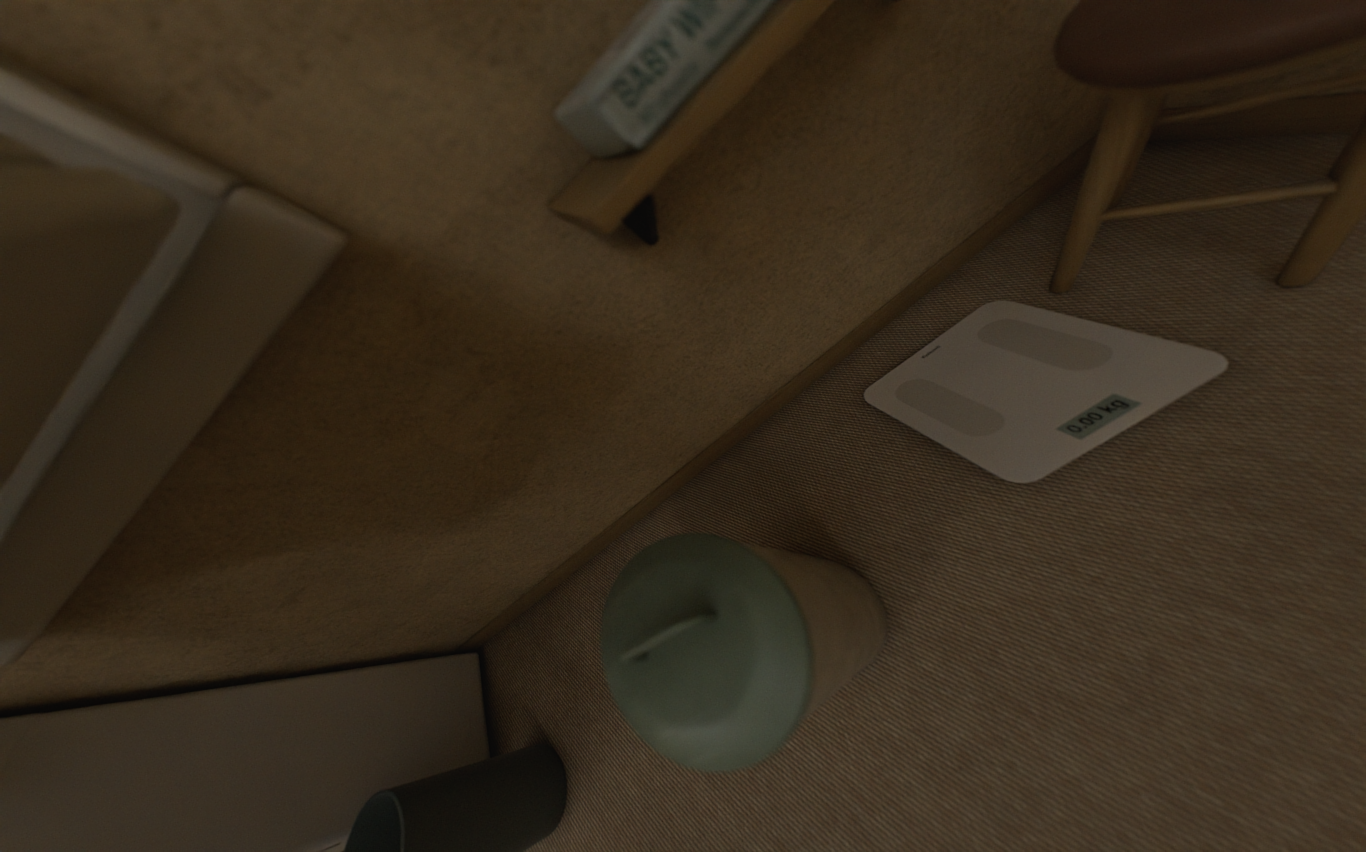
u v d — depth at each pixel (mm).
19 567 381
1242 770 345
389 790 587
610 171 313
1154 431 478
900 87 453
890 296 715
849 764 498
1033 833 393
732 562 359
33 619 425
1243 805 338
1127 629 419
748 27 267
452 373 472
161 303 293
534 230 401
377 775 694
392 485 552
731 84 267
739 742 289
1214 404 459
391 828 624
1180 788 358
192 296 297
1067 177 678
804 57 392
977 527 535
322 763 667
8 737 520
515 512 707
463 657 960
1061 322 571
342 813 632
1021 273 661
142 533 454
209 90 262
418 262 379
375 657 858
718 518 784
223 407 397
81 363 277
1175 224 565
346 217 335
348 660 822
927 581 539
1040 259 653
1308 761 330
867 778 482
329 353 403
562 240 419
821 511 670
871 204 553
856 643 409
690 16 248
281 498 495
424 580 737
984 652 474
